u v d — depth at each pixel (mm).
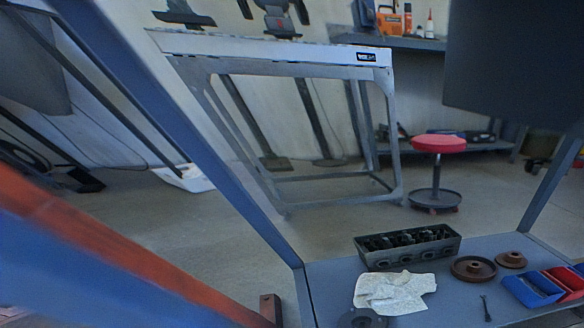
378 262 732
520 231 1021
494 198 1742
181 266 1026
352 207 1527
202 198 1527
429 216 1481
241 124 1895
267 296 855
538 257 887
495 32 332
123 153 1829
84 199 1445
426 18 1695
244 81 1690
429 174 2080
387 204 1584
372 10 1218
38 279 125
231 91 1615
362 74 917
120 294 159
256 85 1727
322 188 1738
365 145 1595
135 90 342
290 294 931
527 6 282
